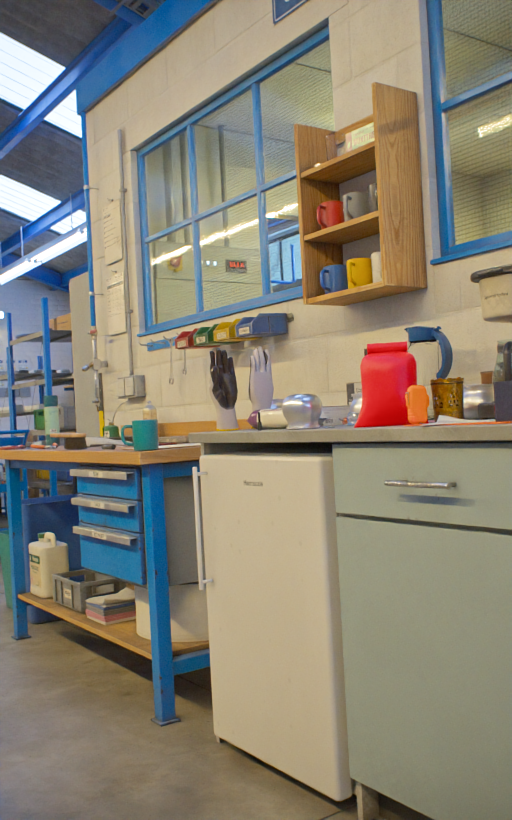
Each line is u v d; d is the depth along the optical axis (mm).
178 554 2655
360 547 1814
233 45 3195
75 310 4783
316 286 2633
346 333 2715
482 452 1525
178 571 2653
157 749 2356
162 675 2549
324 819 1898
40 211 9654
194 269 3569
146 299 3947
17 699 2856
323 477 1900
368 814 1881
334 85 2717
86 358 4677
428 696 1661
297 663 1993
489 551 1520
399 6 2460
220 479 2250
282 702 2050
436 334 2205
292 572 1995
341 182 2686
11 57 6698
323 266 2653
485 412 1816
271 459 2052
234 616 2218
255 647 2140
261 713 2129
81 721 2611
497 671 1515
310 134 2644
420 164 2406
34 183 8887
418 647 1679
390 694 1752
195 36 3425
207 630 2740
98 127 4246
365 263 2474
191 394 3560
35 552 3587
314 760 1952
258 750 2147
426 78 2409
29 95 7240
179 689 2874
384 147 2325
